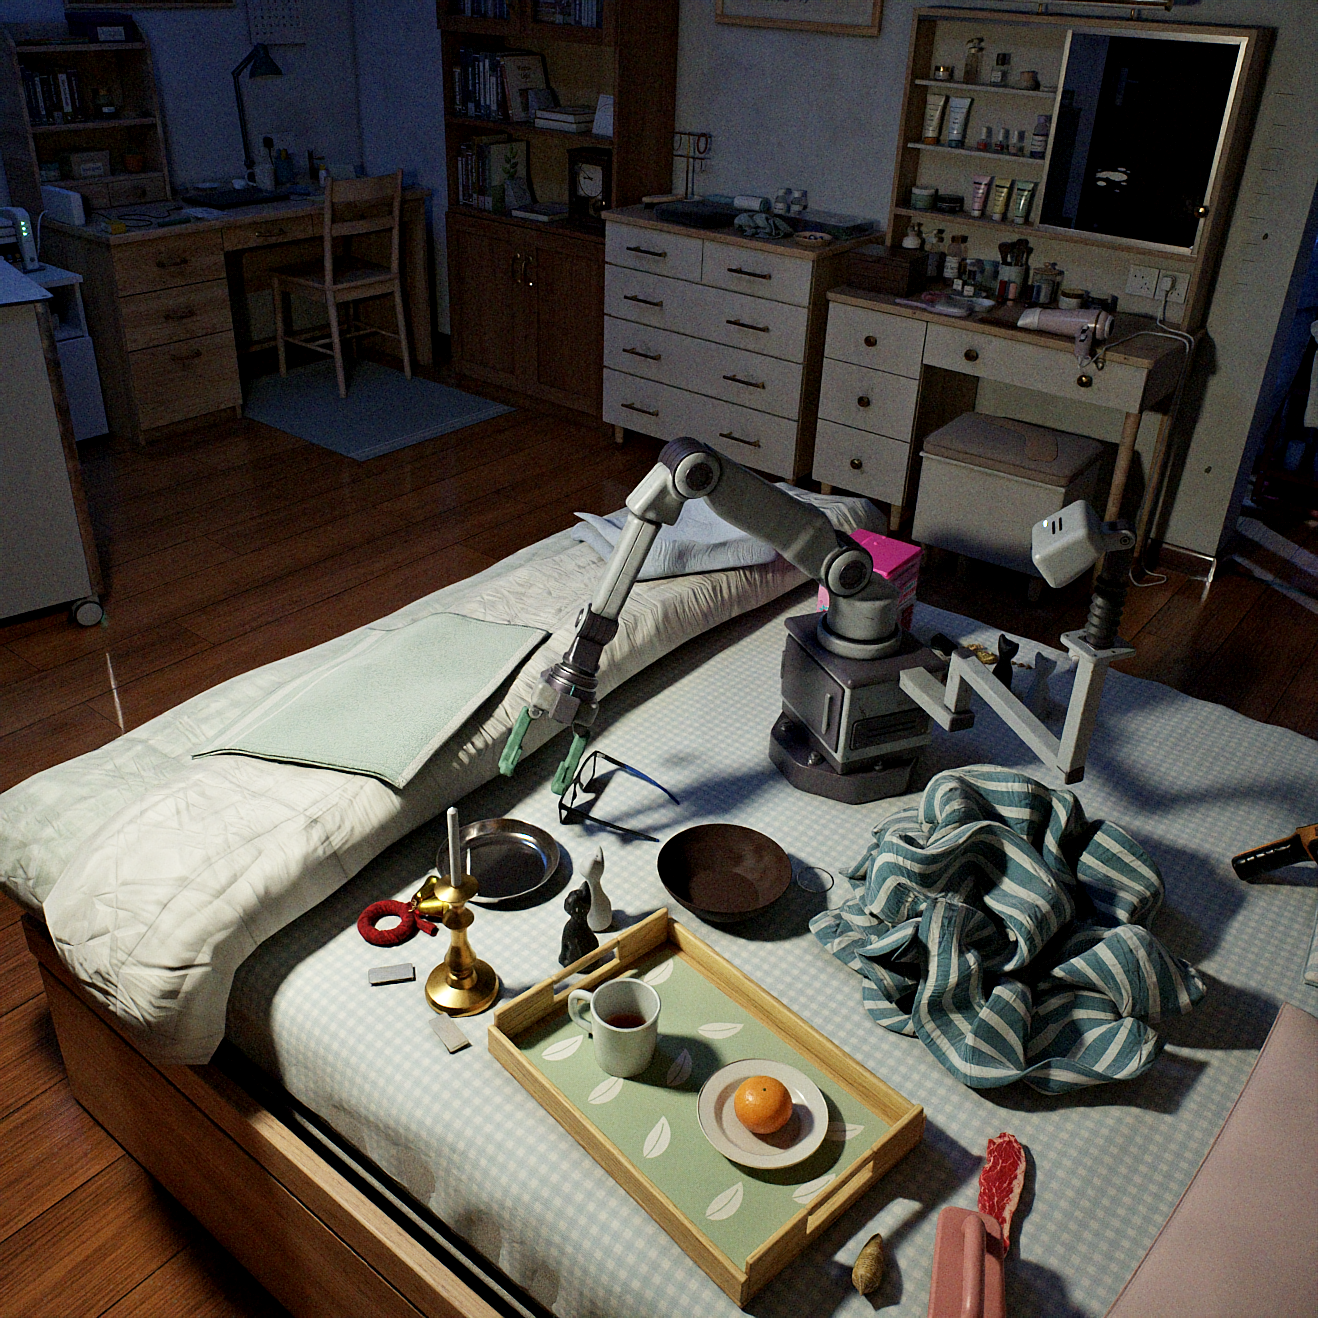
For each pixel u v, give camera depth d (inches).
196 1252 67.99
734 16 160.28
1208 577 147.64
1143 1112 53.41
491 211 184.37
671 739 77.45
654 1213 47.69
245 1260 66.21
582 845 67.85
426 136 203.65
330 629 129.57
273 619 131.02
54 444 118.79
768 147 164.85
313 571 141.24
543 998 55.80
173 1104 64.59
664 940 60.97
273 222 177.68
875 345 145.48
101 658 122.72
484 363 194.71
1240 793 74.58
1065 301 142.59
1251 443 142.84
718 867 66.47
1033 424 155.18
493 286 187.51
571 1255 48.31
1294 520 165.32
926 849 59.00
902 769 72.25
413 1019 56.62
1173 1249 43.77
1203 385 140.76
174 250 167.02
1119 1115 53.16
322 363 209.36
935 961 55.90
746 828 66.64
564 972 56.32
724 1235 47.15
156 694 117.33
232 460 169.92
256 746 65.67
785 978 59.76
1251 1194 44.95
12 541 119.76
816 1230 47.16
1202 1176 46.88
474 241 186.68
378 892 63.94
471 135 186.52
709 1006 57.35
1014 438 137.94
